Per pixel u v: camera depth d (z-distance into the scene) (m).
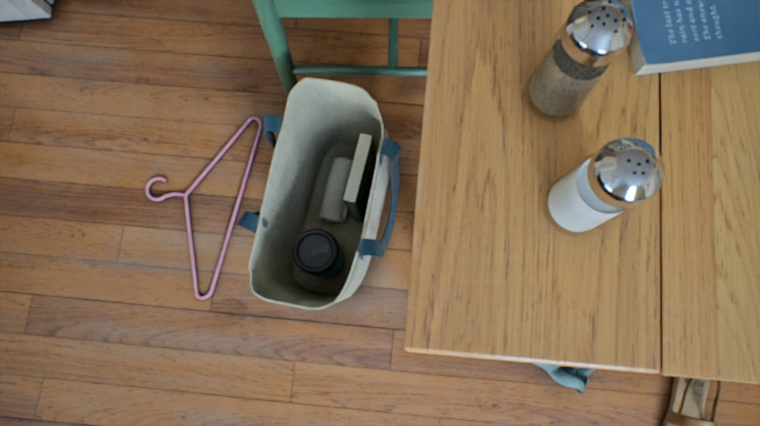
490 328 0.300
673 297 0.301
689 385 0.936
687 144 0.319
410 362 1.010
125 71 1.144
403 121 1.109
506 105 0.327
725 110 0.323
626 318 0.299
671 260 0.305
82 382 1.013
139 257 1.061
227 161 1.098
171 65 1.145
